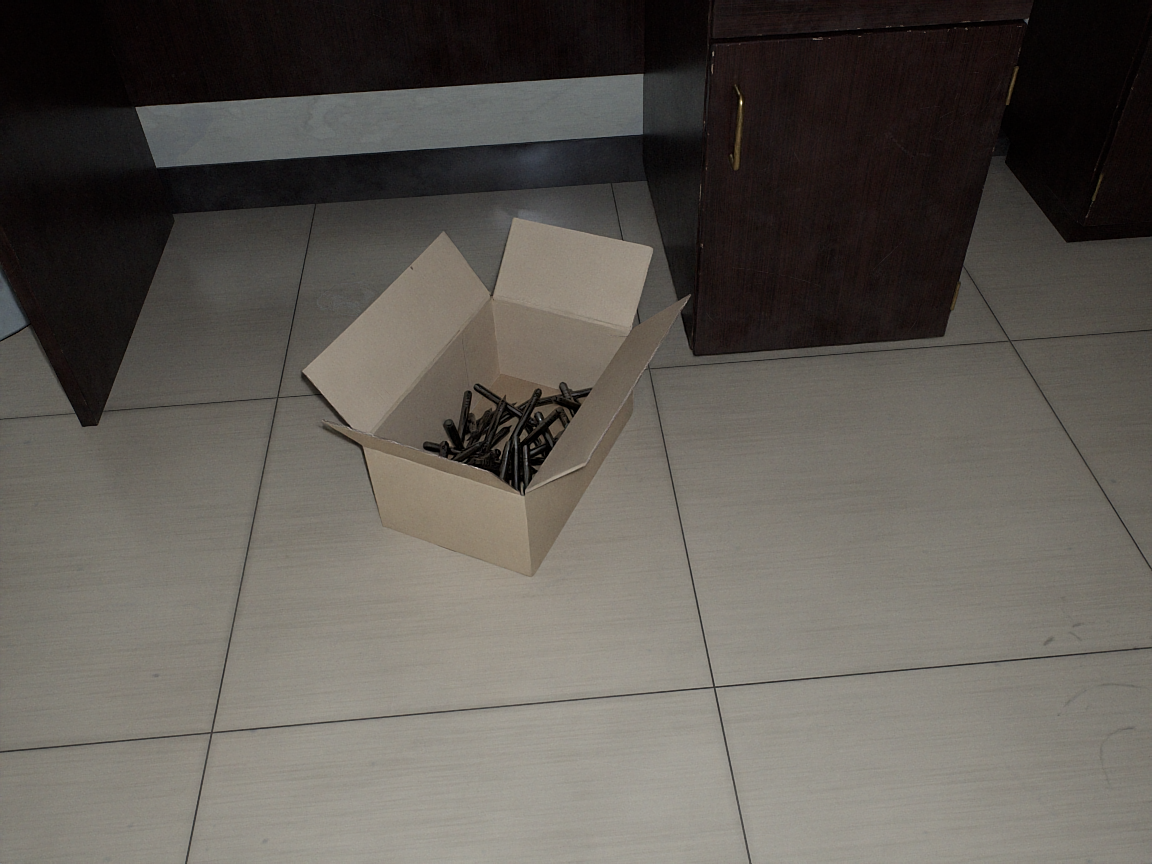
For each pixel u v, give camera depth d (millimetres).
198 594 1373
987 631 1294
